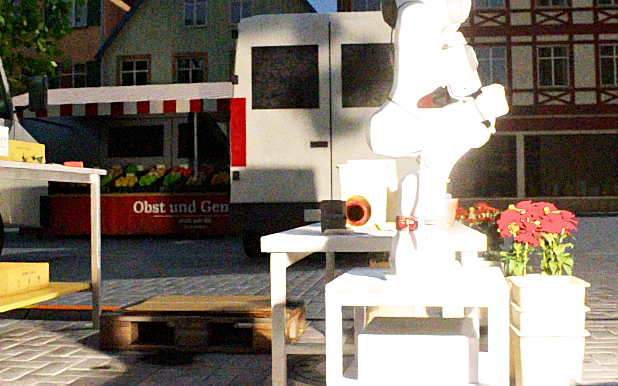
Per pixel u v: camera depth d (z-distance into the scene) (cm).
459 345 168.4
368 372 172.4
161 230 1323.9
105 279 634.4
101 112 1248.4
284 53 769.6
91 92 1387.2
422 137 180.3
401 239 178.5
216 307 337.3
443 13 187.3
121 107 1243.9
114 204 1336.1
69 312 417.7
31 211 789.1
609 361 290.2
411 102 181.6
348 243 210.9
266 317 322.2
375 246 209.9
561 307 222.7
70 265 776.3
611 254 830.4
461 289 161.0
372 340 172.3
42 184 814.4
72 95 1360.4
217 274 671.9
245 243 857.7
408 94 180.7
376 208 298.2
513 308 241.0
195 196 1316.8
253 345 320.7
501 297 159.3
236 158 771.0
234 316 325.8
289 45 769.3
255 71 771.7
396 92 182.6
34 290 356.6
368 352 172.4
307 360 305.8
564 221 273.8
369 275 186.7
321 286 570.6
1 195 733.2
